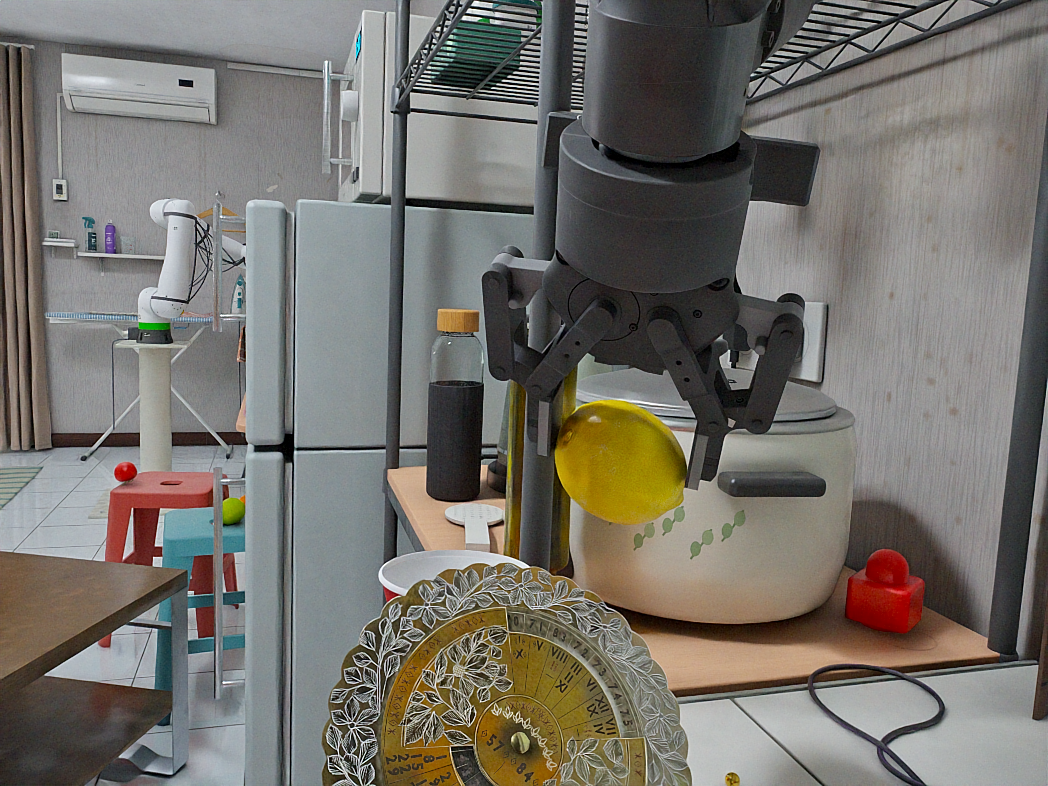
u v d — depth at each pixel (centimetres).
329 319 114.3
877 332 80.1
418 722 34.4
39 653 137.6
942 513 72.1
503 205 122.1
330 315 114.2
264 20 421.8
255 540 115.3
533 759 35.1
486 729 35.2
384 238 114.9
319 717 121.0
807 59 87.0
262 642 117.3
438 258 117.3
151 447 383.6
